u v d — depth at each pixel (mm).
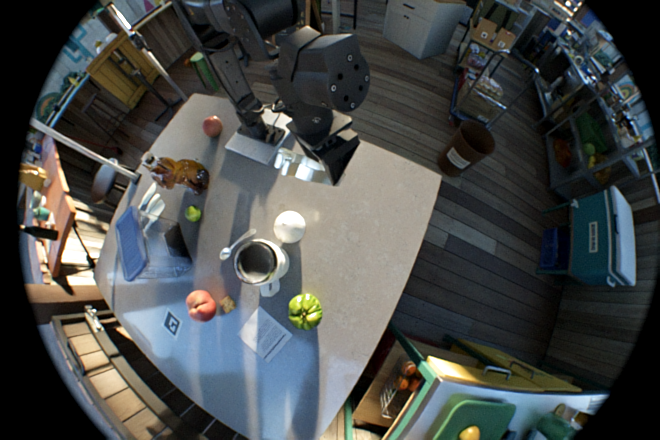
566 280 1114
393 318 1164
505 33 1072
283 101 210
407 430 320
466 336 1100
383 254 498
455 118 1615
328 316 456
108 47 723
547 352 959
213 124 558
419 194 542
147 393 351
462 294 1189
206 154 594
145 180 576
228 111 648
